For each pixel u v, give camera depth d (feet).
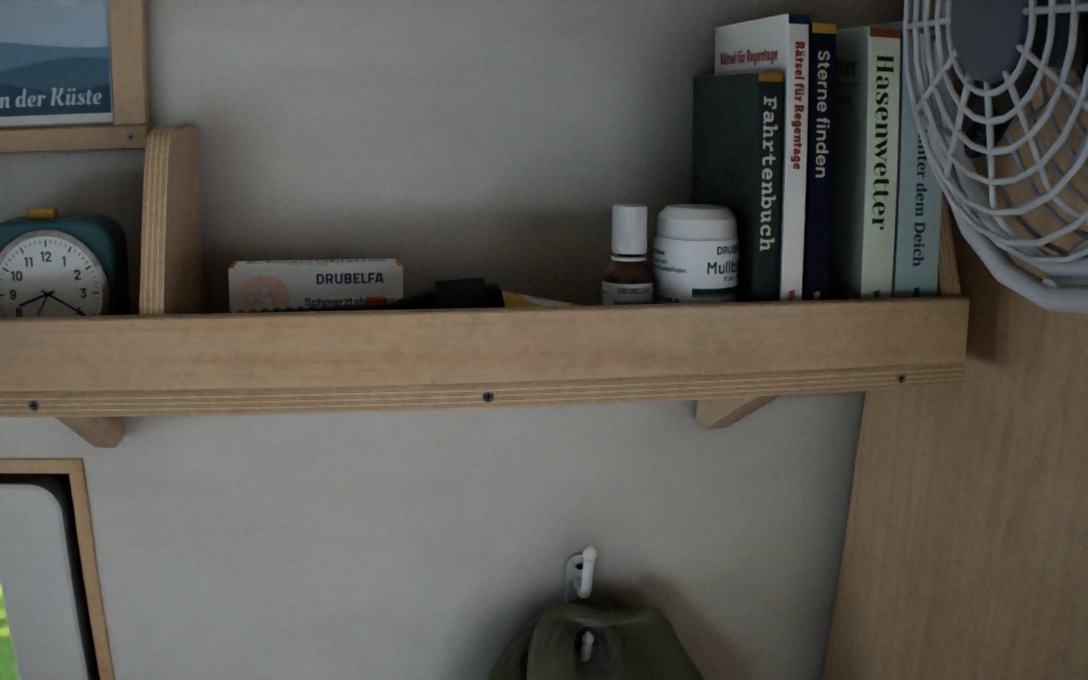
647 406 2.341
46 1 1.886
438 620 2.407
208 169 2.048
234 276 1.890
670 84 2.126
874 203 1.774
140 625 2.308
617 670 2.294
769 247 1.764
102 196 2.032
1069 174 1.028
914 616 2.149
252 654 2.363
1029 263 1.242
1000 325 1.853
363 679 2.419
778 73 1.721
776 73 1.720
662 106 2.138
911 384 1.796
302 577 2.333
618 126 2.138
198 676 2.359
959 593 1.974
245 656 2.362
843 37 1.824
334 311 1.655
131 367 1.600
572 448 2.346
